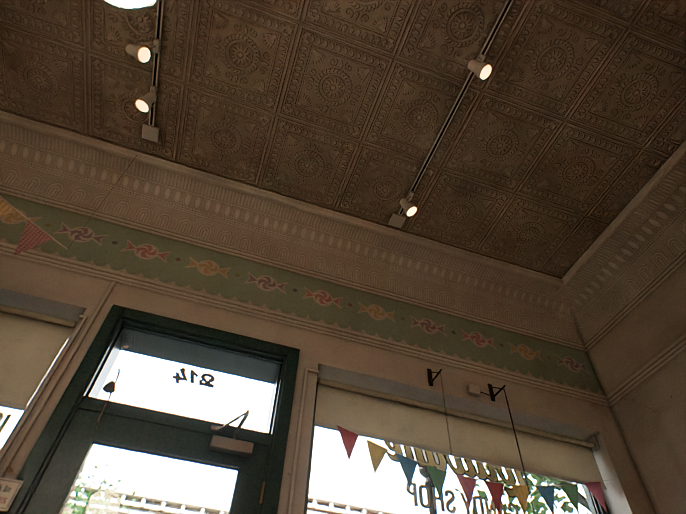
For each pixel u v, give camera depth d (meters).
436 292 4.037
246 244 3.727
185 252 3.513
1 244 3.024
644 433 3.447
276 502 2.458
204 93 3.222
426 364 3.489
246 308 3.290
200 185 3.659
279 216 3.799
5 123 3.397
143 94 3.244
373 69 3.075
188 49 3.042
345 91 3.174
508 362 3.785
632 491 3.273
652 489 3.277
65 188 3.512
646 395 3.514
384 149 3.434
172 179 3.631
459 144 3.386
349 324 3.526
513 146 3.380
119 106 3.306
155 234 3.541
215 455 2.547
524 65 3.024
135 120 3.368
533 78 3.073
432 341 3.679
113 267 3.208
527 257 4.023
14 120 3.375
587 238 3.872
